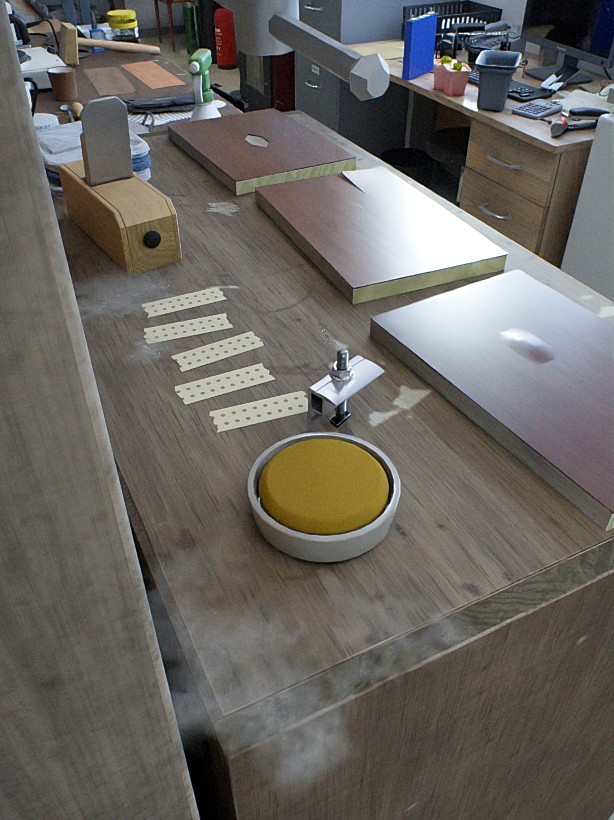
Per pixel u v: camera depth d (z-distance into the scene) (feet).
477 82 8.260
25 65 6.198
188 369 1.874
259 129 3.238
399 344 1.881
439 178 12.276
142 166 2.871
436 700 1.330
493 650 1.315
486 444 1.643
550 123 7.165
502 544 1.410
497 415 1.633
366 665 1.205
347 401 1.769
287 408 1.745
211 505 1.494
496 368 1.777
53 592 0.566
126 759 0.763
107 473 0.521
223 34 17.839
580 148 6.840
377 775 1.418
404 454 1.617
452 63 8.038
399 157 10.914
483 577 1.348
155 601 1.476
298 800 1.306
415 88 8.380
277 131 3.215
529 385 1.722
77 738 0.699
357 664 1.206
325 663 1.208
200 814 2.375
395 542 1.415
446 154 8.731
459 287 2.216
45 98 6.117
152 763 0.793
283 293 2.189
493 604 1.300
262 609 1.293
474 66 9.009
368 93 0.504
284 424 1.700
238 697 1.161
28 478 0.491
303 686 1.175
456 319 1.958
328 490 1.389
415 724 1.352
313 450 1.481
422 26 8.266
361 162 3.070
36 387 0.453
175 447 1.637
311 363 1.897
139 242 2.239
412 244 2.320
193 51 19.249
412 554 1.391
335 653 1.223
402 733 1.348
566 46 8.297
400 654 1.221
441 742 1.476
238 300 2.157
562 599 1.324
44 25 10.090
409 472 1.571
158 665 0.691
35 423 0.468
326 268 2.250
